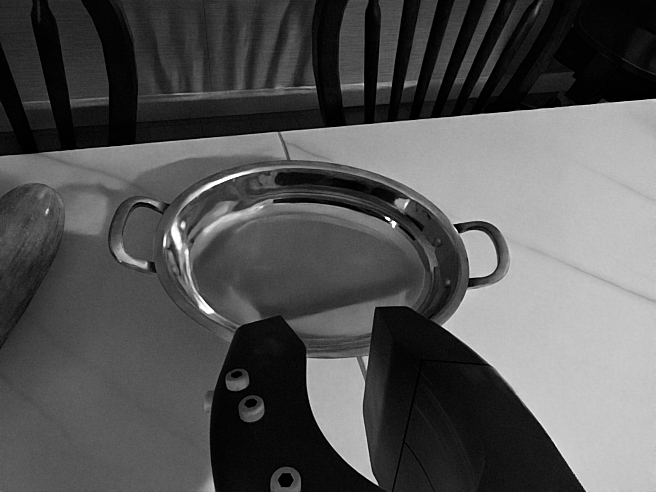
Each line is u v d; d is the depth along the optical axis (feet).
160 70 4.707
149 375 0.681
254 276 0.810
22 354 0.668
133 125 1.812
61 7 3.884
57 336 0.692
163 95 4.971
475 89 6.517
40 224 0.684
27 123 1.717
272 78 5.254
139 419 0.643
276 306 0.781
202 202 0.807
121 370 0.679
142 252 0.806
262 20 4.577
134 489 0.592
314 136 1.077
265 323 0.444
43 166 0.884
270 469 0.266
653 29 4.100
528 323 0.859
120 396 0.657
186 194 0.772
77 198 0.852
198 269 0.798
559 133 1.266
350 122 5.806
